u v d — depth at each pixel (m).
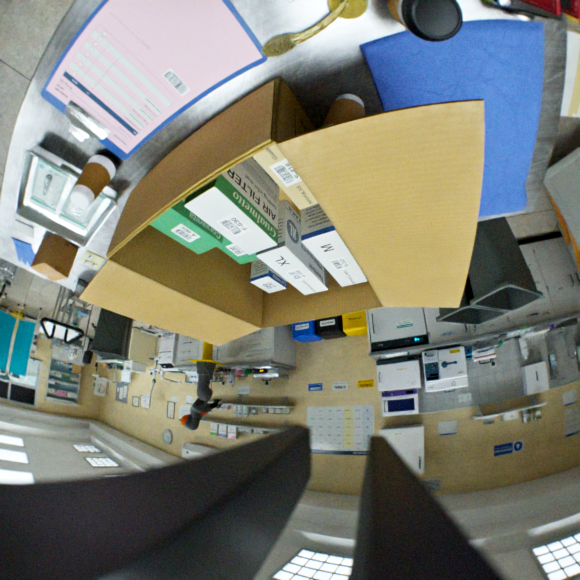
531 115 0.218
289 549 1.706
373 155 0.184
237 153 0.210
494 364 2.020
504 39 0.127
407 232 0.278
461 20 0.097
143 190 0.349
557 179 0.812
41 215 0.448
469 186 0.181
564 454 1.237
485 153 0.328
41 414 4.117
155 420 4.390
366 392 2.702
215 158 0.232
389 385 2.293
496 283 0.957
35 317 4.477
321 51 0.224
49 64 0.149
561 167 0.766
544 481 1.208
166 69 0.229
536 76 0.151
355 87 0.272
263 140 0.194
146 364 4.823
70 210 0.463
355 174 0.210
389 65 0.225
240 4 0.158
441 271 0.344
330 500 2.221
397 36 0.183
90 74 0.197
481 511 1.296
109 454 3.848
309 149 0.193
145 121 0.305
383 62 0.222
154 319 0.566
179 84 0.256
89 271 0.766
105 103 0.253
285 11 0.171
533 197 0.391
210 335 0.704
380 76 0.245
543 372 1.629
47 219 0.465
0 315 2.942
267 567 1.393
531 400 1.689
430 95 0.257
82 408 5.496
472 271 1.120
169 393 4.397
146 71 0.224
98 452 3.864
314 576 1.251
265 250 0.474
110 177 0.370
